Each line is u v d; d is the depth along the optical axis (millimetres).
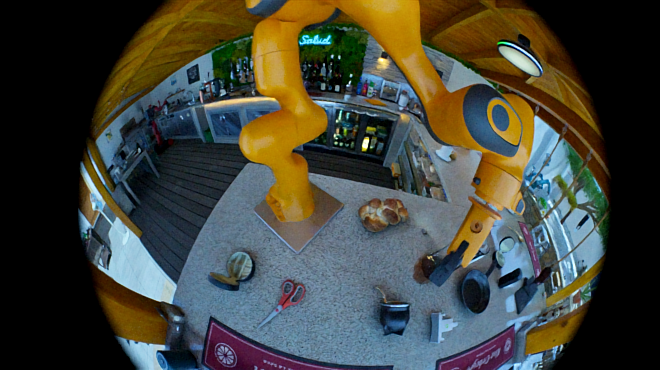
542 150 1668
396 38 140
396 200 662
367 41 1582
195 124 2270
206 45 1320
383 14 98
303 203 535
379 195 731
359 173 2260
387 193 747
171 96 1842
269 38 170
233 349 238
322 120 383
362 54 1758
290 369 246
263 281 419
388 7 85
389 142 2123
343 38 1592
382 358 301
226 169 1989
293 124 322
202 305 296
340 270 488
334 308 404
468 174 1039
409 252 557
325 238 557
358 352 315
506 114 96
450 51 1432
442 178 924
